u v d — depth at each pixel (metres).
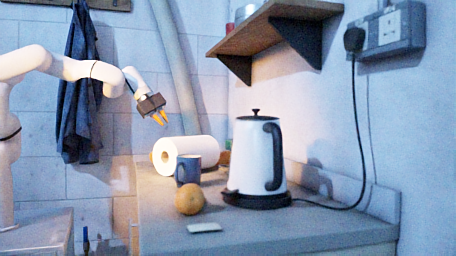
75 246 1.632
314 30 0.925
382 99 0.713
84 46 1.493
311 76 0.992
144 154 1.723
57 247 0.984
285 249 0.581
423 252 0.604
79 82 1.491
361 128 0.777
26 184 1.559
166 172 1.124
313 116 0.979
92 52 1.522
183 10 1.767
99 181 1.660
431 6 0.592
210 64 1.819
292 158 1.104
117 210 1.690
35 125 1.566
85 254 1.586
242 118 0.784
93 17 1.632
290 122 1.118
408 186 0.644
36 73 1.561
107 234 1.678
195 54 1.792
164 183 1.009
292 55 1.110
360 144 0.697
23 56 1.030
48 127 1.583
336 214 0.720
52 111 1.587
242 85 1.610
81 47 1.493
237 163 0.780
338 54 0.865
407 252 0.641
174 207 0.753
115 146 1.679
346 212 0.737
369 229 0.635
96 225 1.661
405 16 0.593
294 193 0.904
